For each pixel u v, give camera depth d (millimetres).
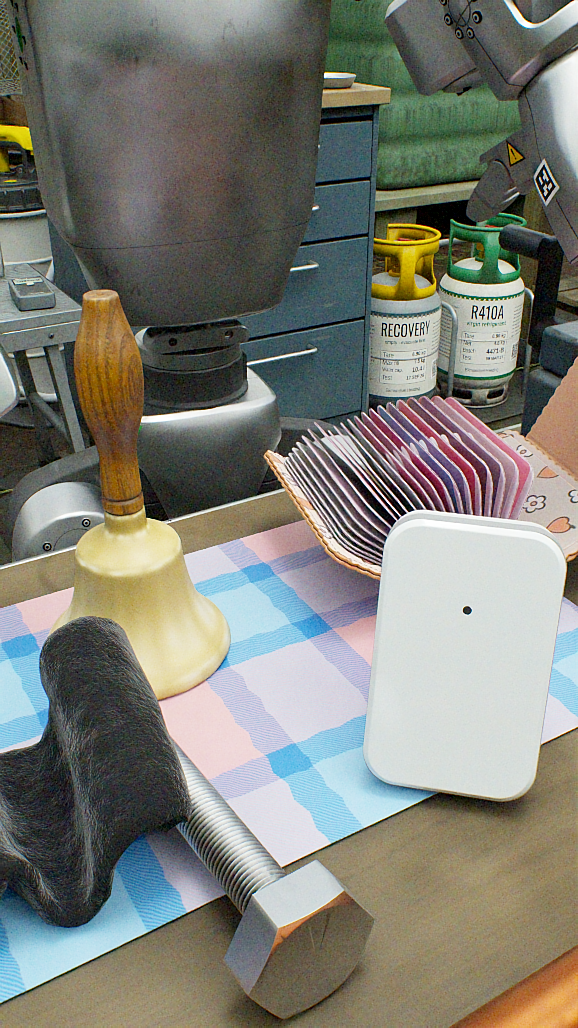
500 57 383
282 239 683
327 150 1944
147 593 383
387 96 1942
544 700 325
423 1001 277
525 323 2872
